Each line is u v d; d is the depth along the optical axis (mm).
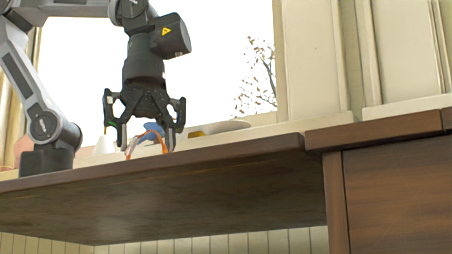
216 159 559
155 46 944
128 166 607
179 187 670
